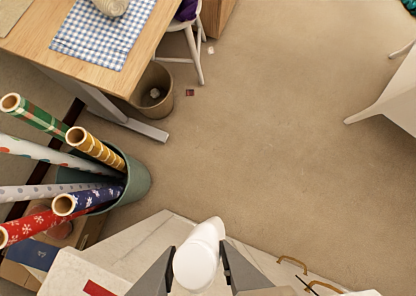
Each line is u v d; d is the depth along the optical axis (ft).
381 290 3.594
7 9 1.807
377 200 3.908
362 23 4.704
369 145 4.123
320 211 3.861
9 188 1.828
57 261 0.966
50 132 1.943
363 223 3.822
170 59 3.775
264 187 3.944
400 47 4.587
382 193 3.934
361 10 4.777
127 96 1.696
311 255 3.706
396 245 3.747
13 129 3.063
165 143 4.101
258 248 3.725
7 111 1.549
